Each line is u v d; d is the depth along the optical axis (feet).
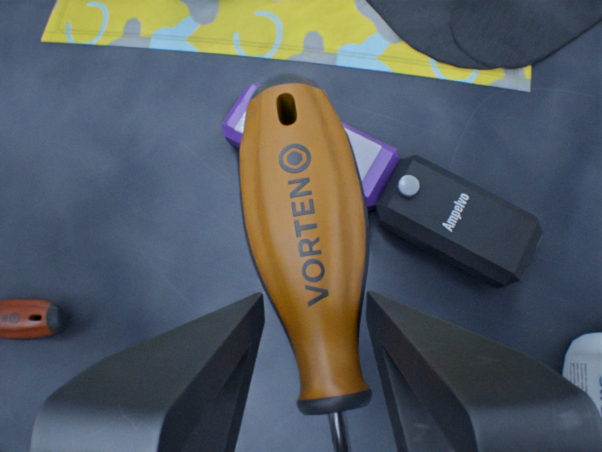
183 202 1.096
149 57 1.199
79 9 1.258
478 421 0.221
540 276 0.987
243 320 0.388
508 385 0.248
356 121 1.106
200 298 1.039
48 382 1.022
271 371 0.990
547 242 1.002
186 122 1.144
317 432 0.952
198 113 1.147
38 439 0.221
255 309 0.433
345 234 0.415
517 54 1.093
